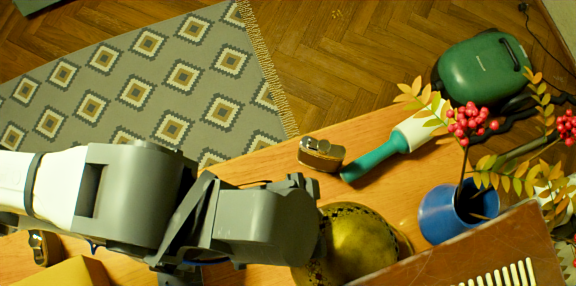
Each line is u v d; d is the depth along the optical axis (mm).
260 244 329
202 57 1749
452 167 808
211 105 1693
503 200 1645
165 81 1713
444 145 820
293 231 343
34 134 1624
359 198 784
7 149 449
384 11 1860
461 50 1572
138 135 1646
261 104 1703
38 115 1648
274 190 353
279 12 1832
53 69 1708
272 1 1847
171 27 1783
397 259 687
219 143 1652
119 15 1799
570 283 595
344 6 1857
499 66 1553
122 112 1668
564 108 1780
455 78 1556
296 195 350
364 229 632
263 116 1690
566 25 1796
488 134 1691
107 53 1738
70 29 1772
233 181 782
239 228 325
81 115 1657
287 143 806
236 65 1746
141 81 1709
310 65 1768
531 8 1927
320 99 1728
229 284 731
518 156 1701
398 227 772
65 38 1759
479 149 1701
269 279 737
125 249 313
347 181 761
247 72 1739
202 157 1634
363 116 829
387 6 1869
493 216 624
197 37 1774
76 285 629
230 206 335
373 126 824
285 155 800
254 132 1670
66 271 634
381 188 791
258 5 1838
